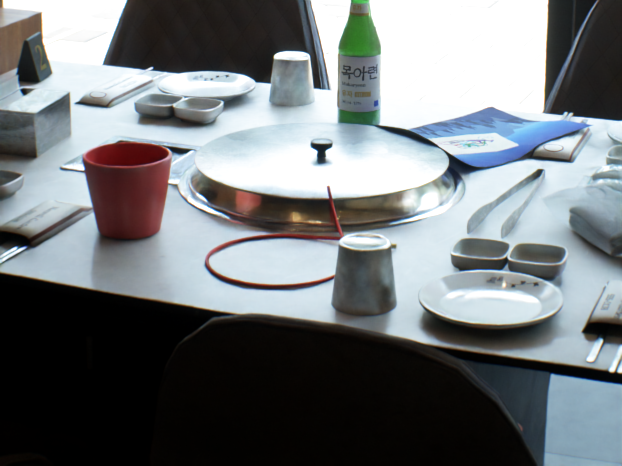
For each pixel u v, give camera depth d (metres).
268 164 2.141
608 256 1.931
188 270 1.866
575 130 2.377
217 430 1.377
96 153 1.999
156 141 2.346
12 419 2.114
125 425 2.052
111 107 2.529
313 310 1.759
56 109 2.325
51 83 2.662
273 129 2.301
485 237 1.992
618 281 1.812
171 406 1.392
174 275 1.849
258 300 1.783
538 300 1.773
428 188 2.098
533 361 1.640
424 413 1.289
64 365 2.066
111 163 2.015
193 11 3.084
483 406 1.276
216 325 1.347
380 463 1.324
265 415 1.351
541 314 1.724
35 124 2.258
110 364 2.041
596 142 2.390
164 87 2.595
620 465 2.918
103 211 1.950
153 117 2.473
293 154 2.184
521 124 2.473
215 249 1.925
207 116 2.439
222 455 1.385
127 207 1.940
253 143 2.232
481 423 1.278
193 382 1.369
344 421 1.322
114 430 2.060
